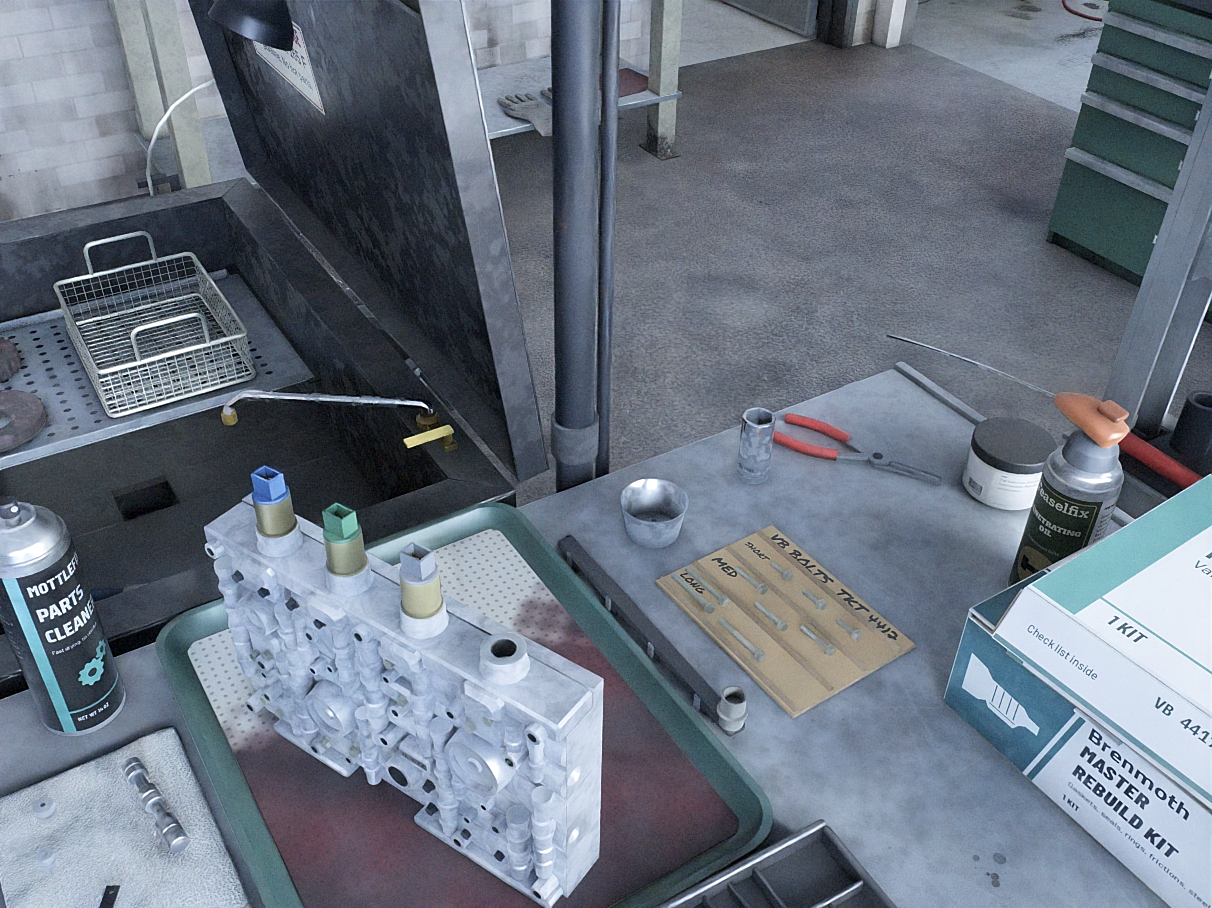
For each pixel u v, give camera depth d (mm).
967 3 5686
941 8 5616
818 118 4490
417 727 824
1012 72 4930
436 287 1340
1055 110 4597
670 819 912
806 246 3653
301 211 1748
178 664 1022
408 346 1461
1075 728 891
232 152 3599
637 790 933
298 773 940
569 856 830
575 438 1228
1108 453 1002
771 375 3073
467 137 998
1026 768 954
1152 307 1444
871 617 1094
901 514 1220
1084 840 913
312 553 852
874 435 1329
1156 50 3172
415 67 1086
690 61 4970
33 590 875
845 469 1278
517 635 769
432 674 802
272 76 1593
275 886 852
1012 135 4390
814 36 5258
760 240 3680
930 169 4132
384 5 1087
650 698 1006
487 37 4212
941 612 1107
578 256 1103
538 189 3944
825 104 4607
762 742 981
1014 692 937
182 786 929
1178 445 1516
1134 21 3180
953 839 911
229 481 1587
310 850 885
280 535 840
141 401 1573
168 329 1717
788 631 1077
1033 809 934
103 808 911
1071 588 863
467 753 808
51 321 1729
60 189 3712
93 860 876
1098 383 3071
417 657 780
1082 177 3496
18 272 1715
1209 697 783
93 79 3592
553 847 820
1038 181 4068
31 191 3669
